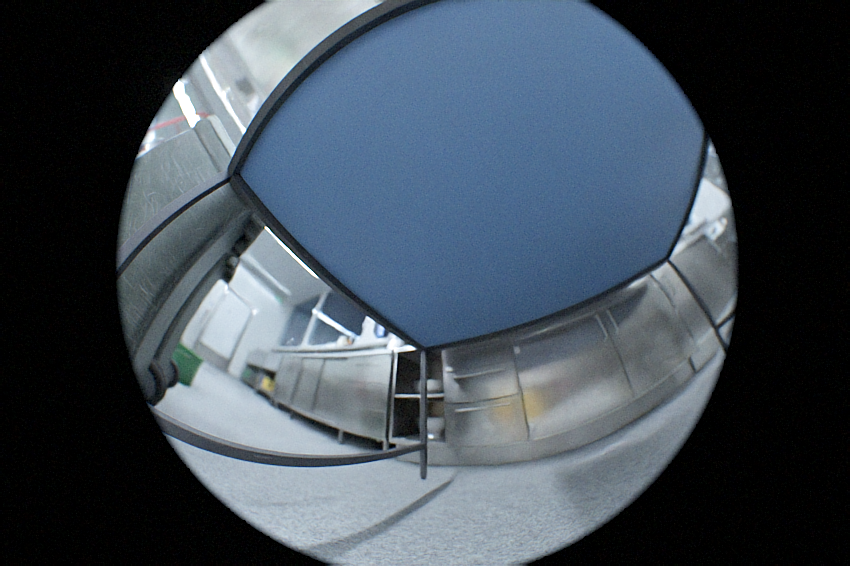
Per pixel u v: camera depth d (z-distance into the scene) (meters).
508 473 0.426
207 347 1.853
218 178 0.216
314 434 0.962
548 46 0.116
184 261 0.172
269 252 3.276
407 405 1.143
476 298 0.668
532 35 0.107
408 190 0.377
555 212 0.398
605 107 0.170
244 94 0.976
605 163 0.271
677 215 0.283
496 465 0.559
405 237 0.470
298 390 1.447
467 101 0.238
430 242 0.482
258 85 1.025
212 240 0.262
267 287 4.124
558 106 0.210
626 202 0.331
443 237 0.470
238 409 0.635
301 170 0.318
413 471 0.573
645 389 0.326
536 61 0.150
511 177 0.346
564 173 0.318
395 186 0.369
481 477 0.445
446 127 0.278
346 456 0.304
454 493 0.328
